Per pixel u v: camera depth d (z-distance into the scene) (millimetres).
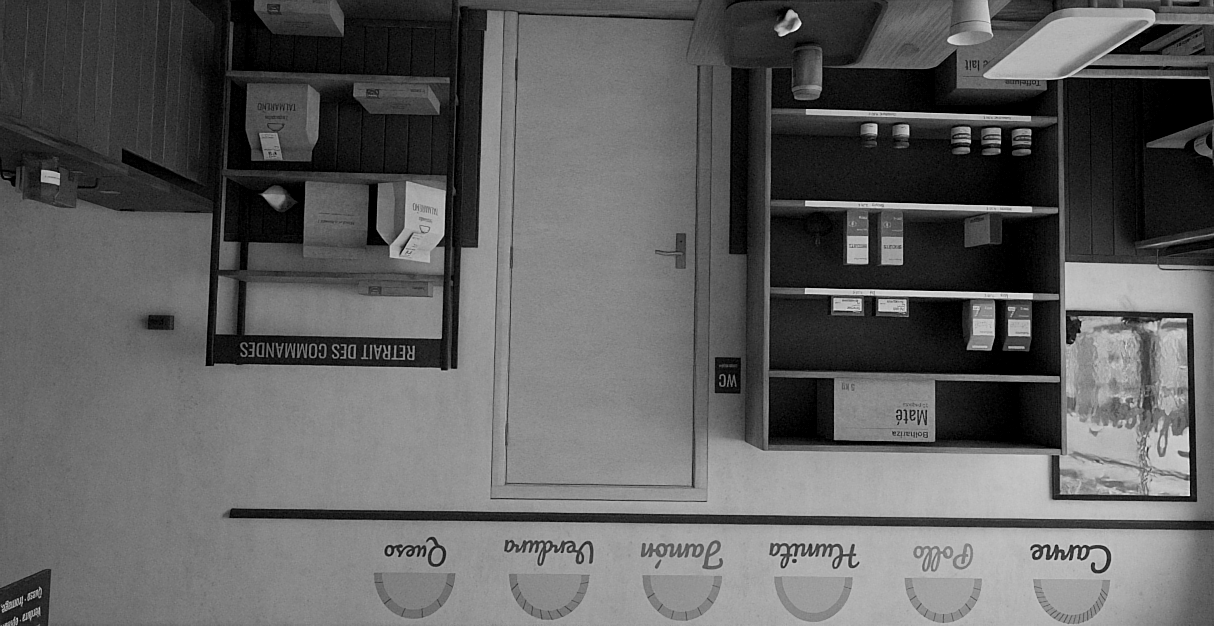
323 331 3933
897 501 3995
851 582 3963
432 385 3939
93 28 2903
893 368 4015
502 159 4012
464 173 3996
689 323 4019
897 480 4000
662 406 3992
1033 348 3916
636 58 4082
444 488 3915
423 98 3699
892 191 4063
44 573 2825
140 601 3832
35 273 3896
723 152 4056
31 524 3833
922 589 3975
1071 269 4092
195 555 3853
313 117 3818
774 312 4007
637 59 4082
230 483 3878
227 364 3907
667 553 3938
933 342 4029
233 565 3857
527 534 3918
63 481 3849
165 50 3446
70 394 3872
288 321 3929
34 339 3879
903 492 3998
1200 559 4036
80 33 2825
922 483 4004
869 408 3704
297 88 3718
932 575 3981
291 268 3944
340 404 3917
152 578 3840
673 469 3977
